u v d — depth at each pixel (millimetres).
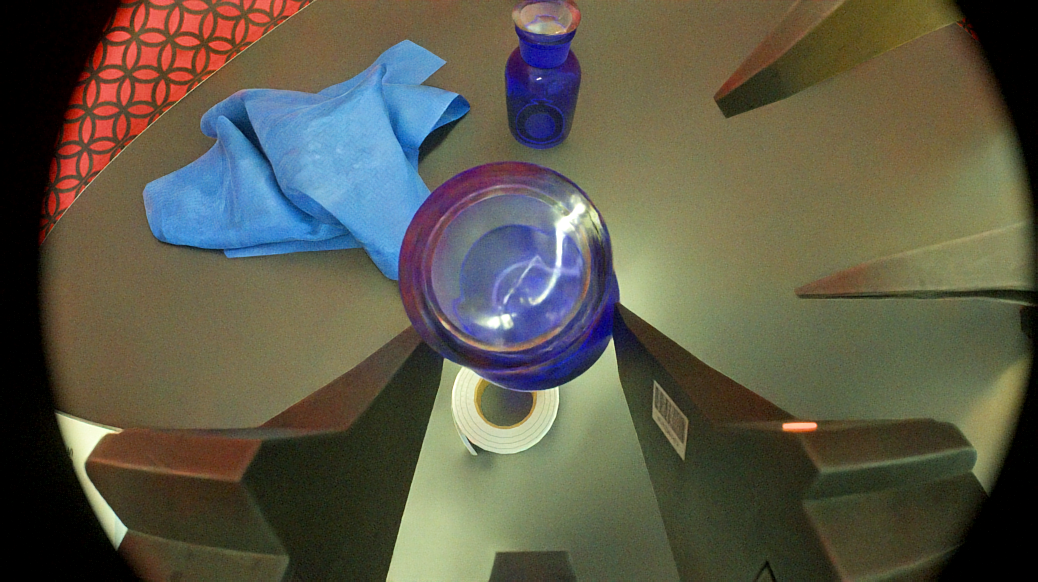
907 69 438
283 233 296
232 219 294
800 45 86
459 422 249
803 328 311
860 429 51
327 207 248
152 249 316
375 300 308
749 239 339
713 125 383
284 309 302
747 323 311
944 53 461
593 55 412
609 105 387
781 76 94
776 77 94
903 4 81
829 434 51
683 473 84
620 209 345
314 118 256
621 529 256
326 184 248
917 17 87
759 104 103
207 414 271
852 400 291
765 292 321
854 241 342
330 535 66
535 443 271
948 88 433
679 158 367
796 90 100
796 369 299
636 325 110
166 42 335
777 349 304
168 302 300
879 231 348
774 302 318
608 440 277
